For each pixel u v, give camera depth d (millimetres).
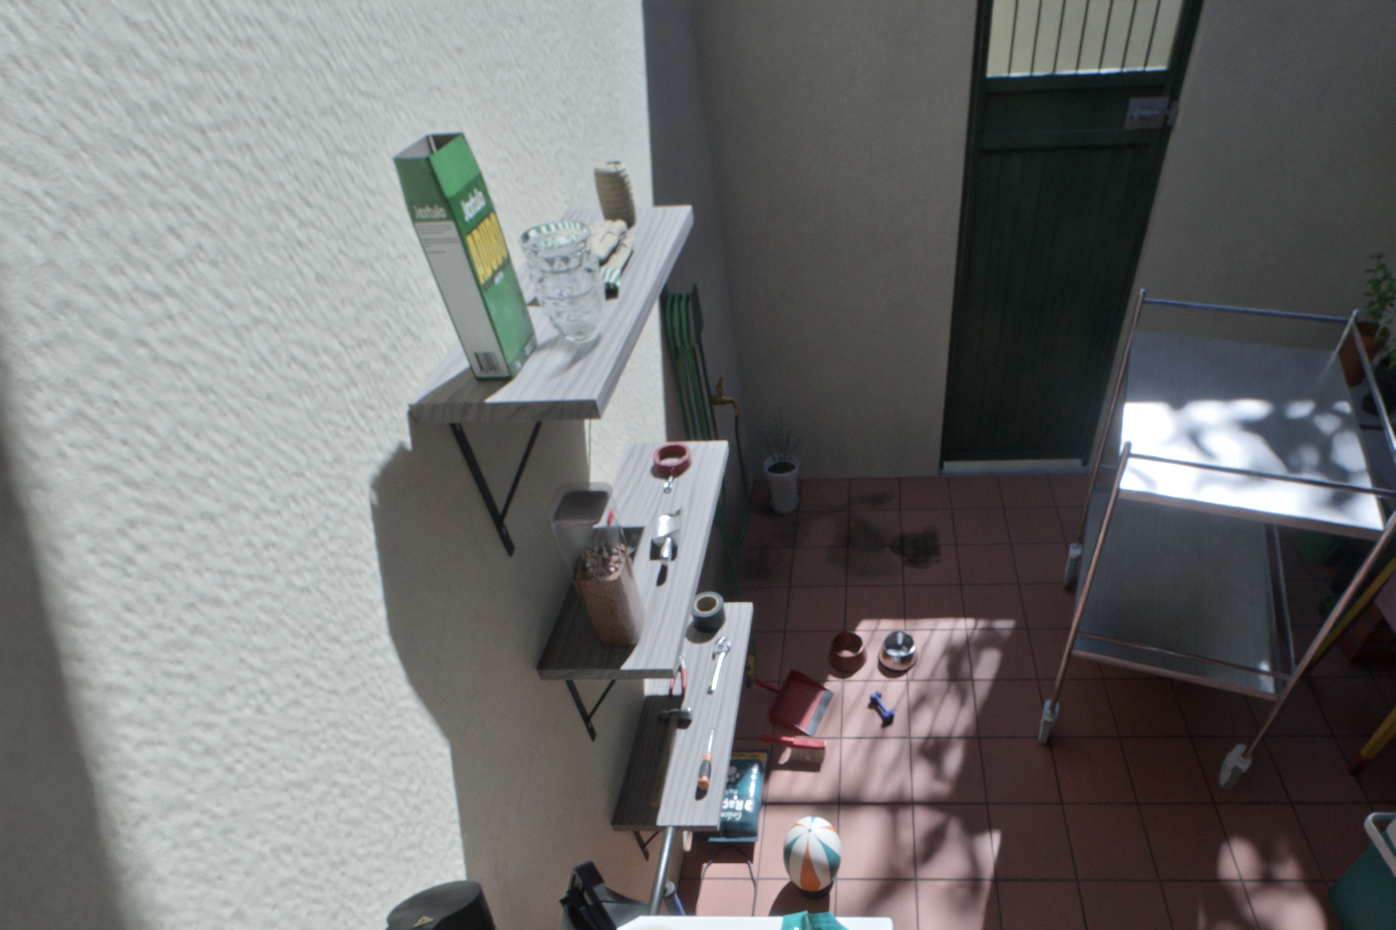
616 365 882
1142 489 1580
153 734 536
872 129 2336
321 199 698
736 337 2827
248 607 617
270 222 638
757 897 1982
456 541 928
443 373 869
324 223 702
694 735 1629
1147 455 1517
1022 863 2018
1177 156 2370
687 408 2100
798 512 3123
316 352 692
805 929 996
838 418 3064
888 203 2485
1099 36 3032
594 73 1385
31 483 457
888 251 2594
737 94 2278
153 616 535
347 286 733
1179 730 2294
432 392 839
